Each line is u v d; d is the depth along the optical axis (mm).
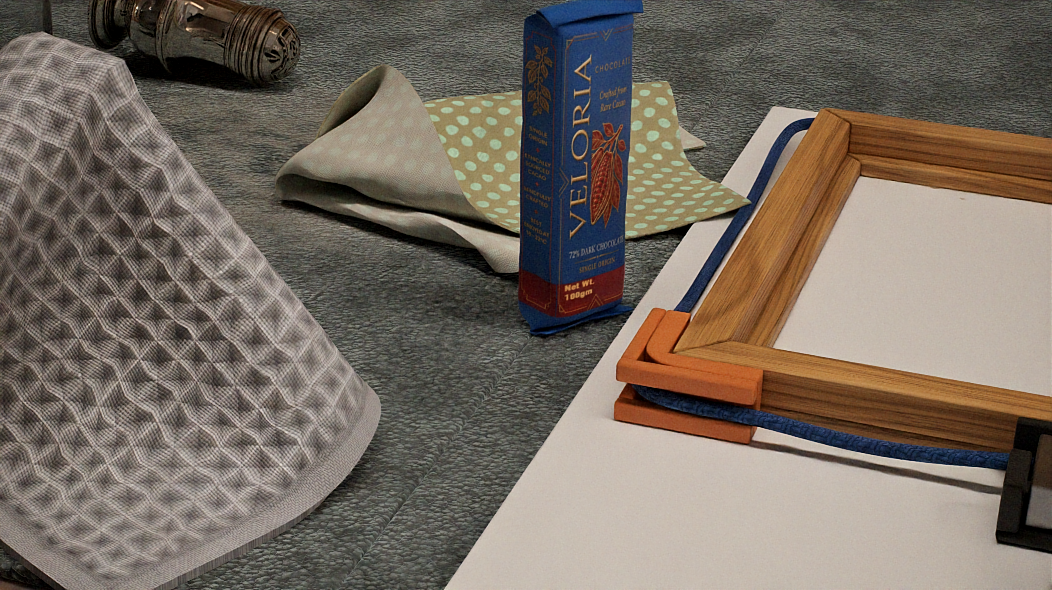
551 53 604
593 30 604
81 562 510
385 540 530
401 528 536
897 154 771
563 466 558
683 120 845
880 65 923
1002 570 514
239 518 530
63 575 505
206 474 539
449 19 971
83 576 505
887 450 556
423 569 518
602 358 621
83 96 526
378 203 727
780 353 584
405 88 735
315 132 818
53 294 541
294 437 544
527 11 987
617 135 627
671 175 778
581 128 616
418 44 932
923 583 508
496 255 688
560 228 628
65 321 545
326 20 964
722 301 616
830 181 744
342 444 548
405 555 523
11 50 544
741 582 506
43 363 545
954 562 517
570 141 616
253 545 524
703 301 616
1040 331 648
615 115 623
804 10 1003
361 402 562
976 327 650
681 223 724
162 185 536
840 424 574
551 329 647
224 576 512
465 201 700
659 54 929
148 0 854
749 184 762
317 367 550
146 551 516
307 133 817
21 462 541
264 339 543
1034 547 523
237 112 838
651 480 552
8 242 518
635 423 582
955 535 530
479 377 619
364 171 718
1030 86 901
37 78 529
